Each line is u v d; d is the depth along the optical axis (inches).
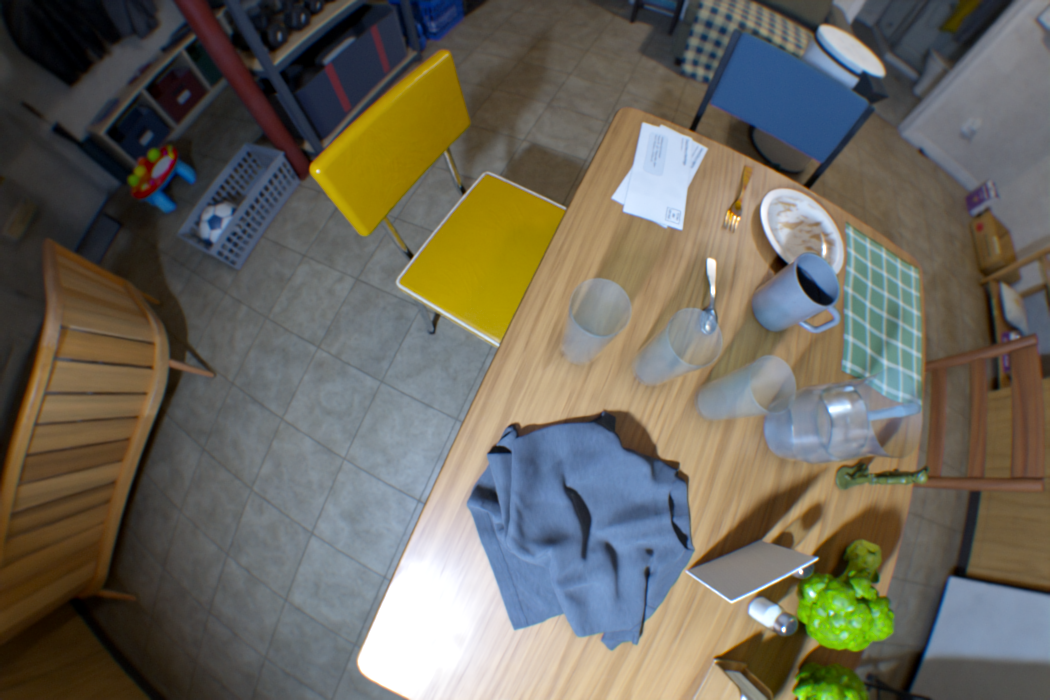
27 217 37.31
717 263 21.95
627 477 17.77
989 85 42.64
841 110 26.72
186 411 45.55
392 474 44.81
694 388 19.61
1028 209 49.71
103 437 28.73
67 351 21.58
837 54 37.33
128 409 32.94
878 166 65.86
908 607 37.84
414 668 14.82
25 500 16.35
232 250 53.81
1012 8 26.46
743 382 19.76
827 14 52.25
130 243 54.74
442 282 32.53
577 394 19.40
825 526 17.24
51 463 20.11
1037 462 13.25
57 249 28.13
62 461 21.82
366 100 61.08
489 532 17.07
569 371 19.74
